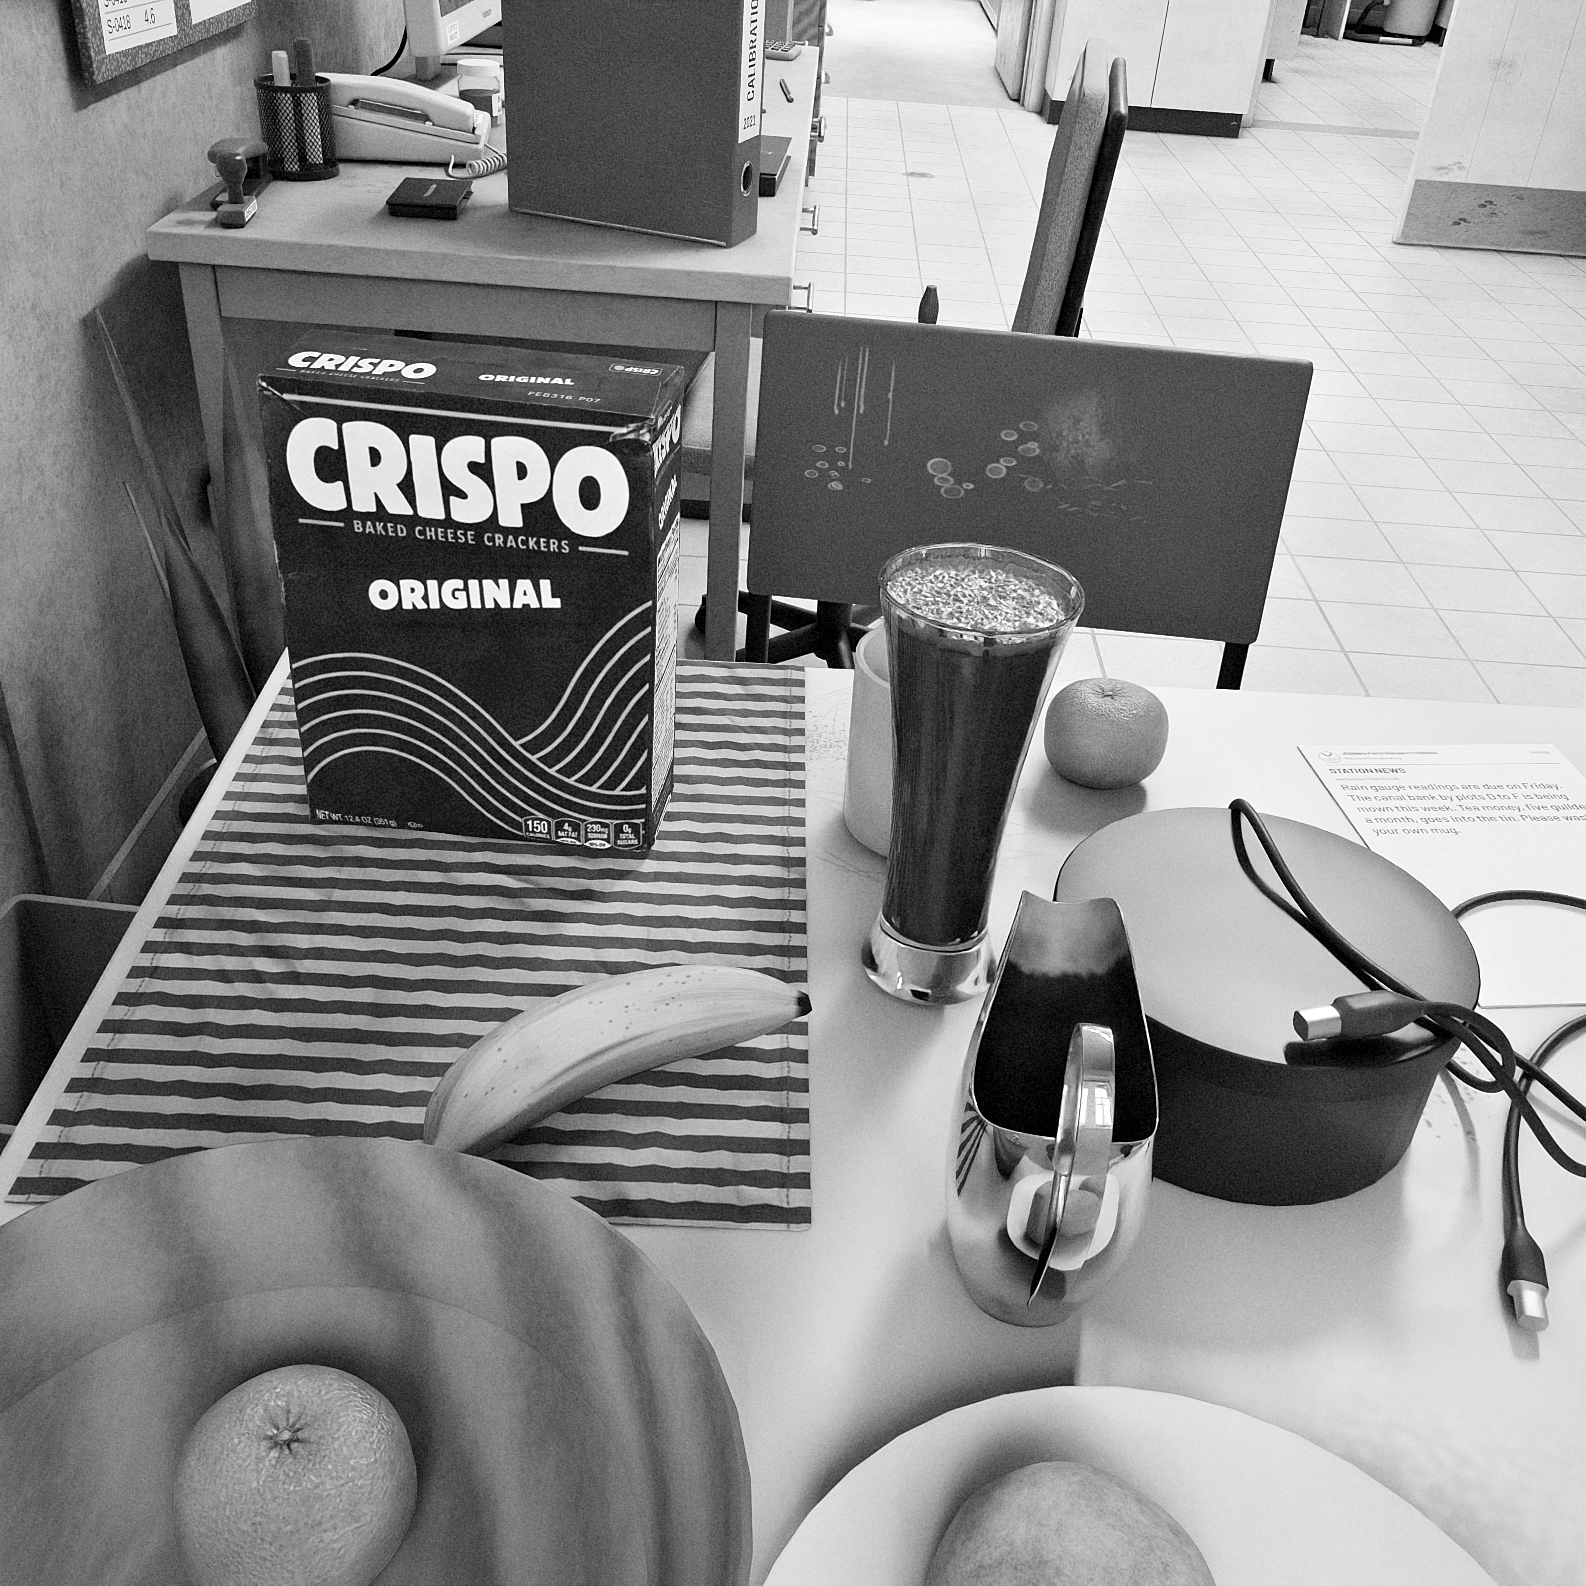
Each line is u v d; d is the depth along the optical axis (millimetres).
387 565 649
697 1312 512
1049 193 1747
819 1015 637
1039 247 1757
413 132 1814
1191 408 1137
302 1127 567
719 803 759
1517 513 3120
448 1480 445
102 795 1682
